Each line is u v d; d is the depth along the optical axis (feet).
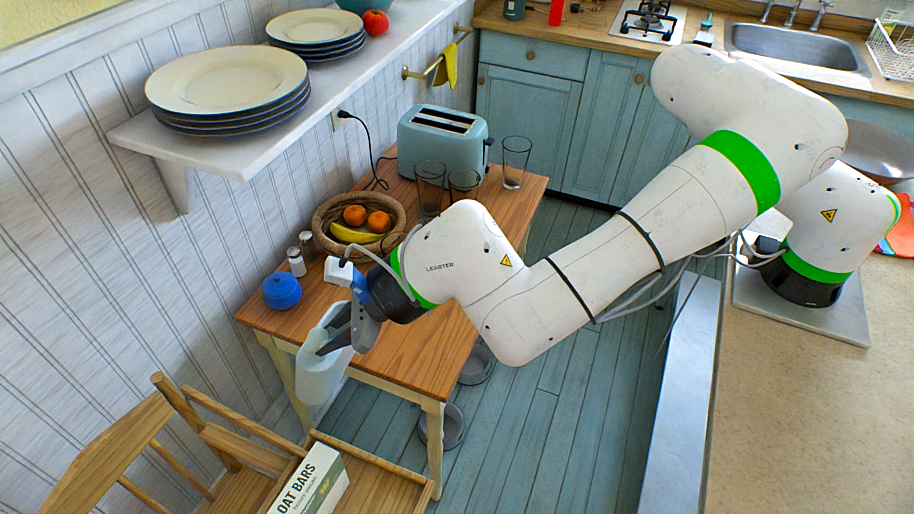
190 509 4.128
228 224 3.589
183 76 2.648
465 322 3.815
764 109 2.011
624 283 2.073
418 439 5.681
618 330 6.861
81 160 2.459
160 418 2.831
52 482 2.816
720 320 3.270
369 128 5.141
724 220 1.986
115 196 2.690
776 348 3.072
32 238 2.344
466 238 2.040
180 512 4.012
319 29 3.255
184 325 3.463
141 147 2.474
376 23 3.380
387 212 4.637
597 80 7.001
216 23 2.981
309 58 3.093
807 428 2.696
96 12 2.313
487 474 5.419
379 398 6.034
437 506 5.169
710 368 5.562
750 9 7.332
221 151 2.429
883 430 2.695
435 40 6.043
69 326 2.651
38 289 2.439
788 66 6.117
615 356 6.556
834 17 7.002
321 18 3.346
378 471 2.950
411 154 4.808
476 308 2.085
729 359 3.006
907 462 2.569
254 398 4.570
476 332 3.753
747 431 2.676
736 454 2.584
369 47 3.357
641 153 7.494
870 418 2.746
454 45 5.992
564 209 8.705
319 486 2.489
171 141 2.482
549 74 7.217
